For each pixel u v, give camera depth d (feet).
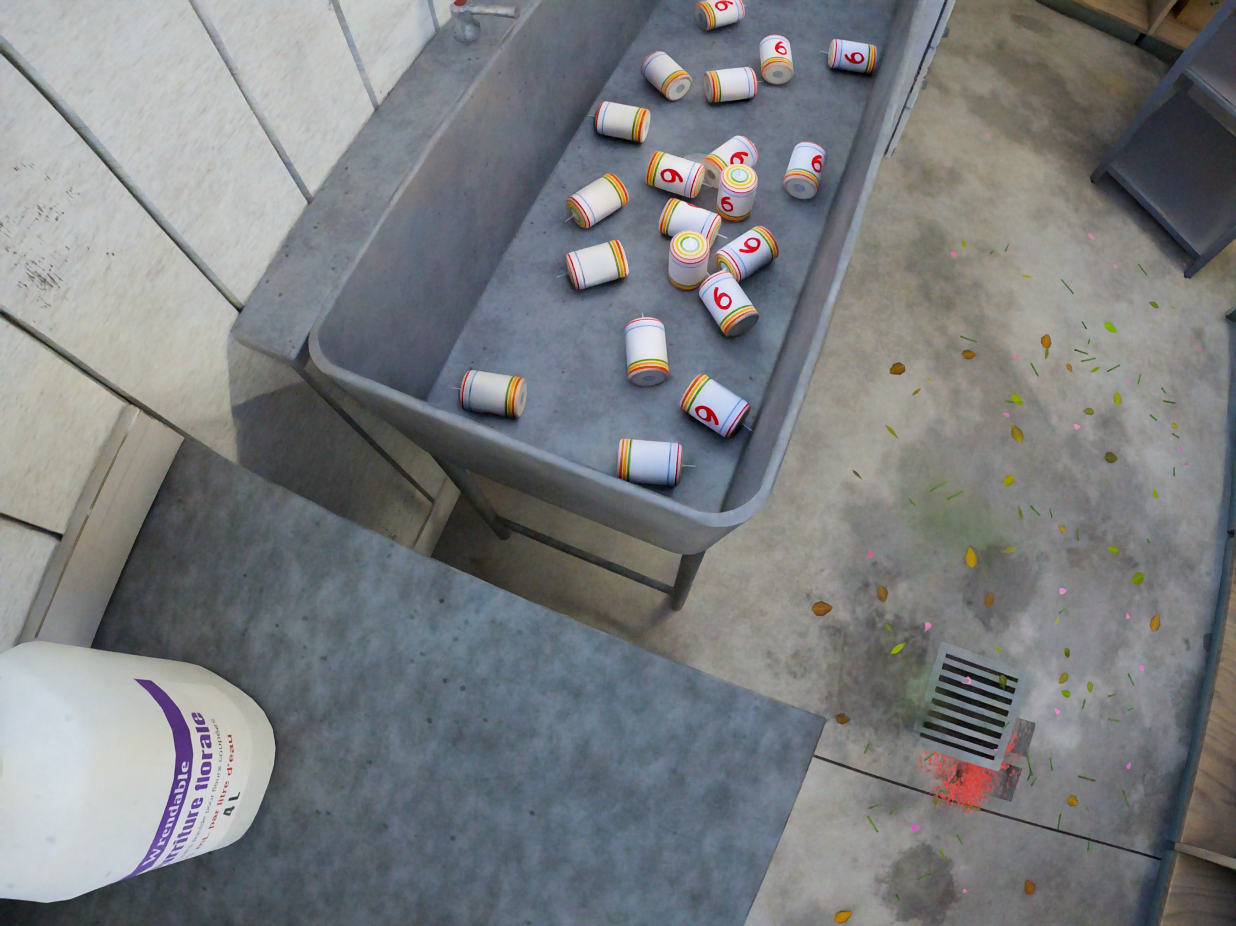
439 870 1.718
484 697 1.868
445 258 2.819
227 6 1.621
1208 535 4.933
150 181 1.656
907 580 4.880
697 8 3.683
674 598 4.360
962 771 4.456
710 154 3.299
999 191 5.932
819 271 2.782
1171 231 5.527
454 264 2.904
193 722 1.437
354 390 2.231
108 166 1.533
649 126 3.545
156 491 2.031
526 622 1.931
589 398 3.078
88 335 1.642
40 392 1.533
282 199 2.247
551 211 3.378
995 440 5.196
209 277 2.095
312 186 2.374
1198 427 5.226
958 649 4.713
